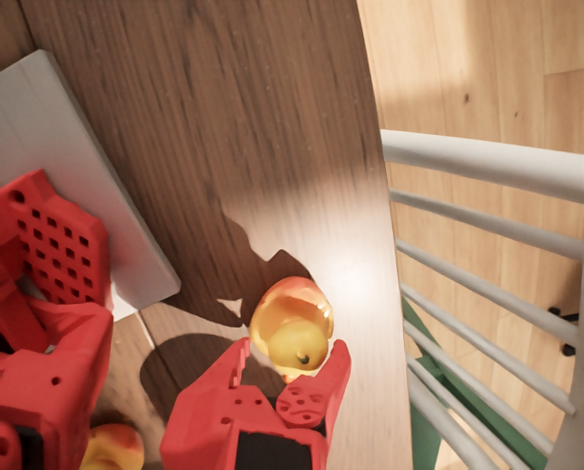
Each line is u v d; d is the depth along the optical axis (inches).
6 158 6.13
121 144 6.93
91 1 5.88
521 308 9.83
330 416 5.98
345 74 7.22
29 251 6.22
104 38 6.17
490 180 8.93
